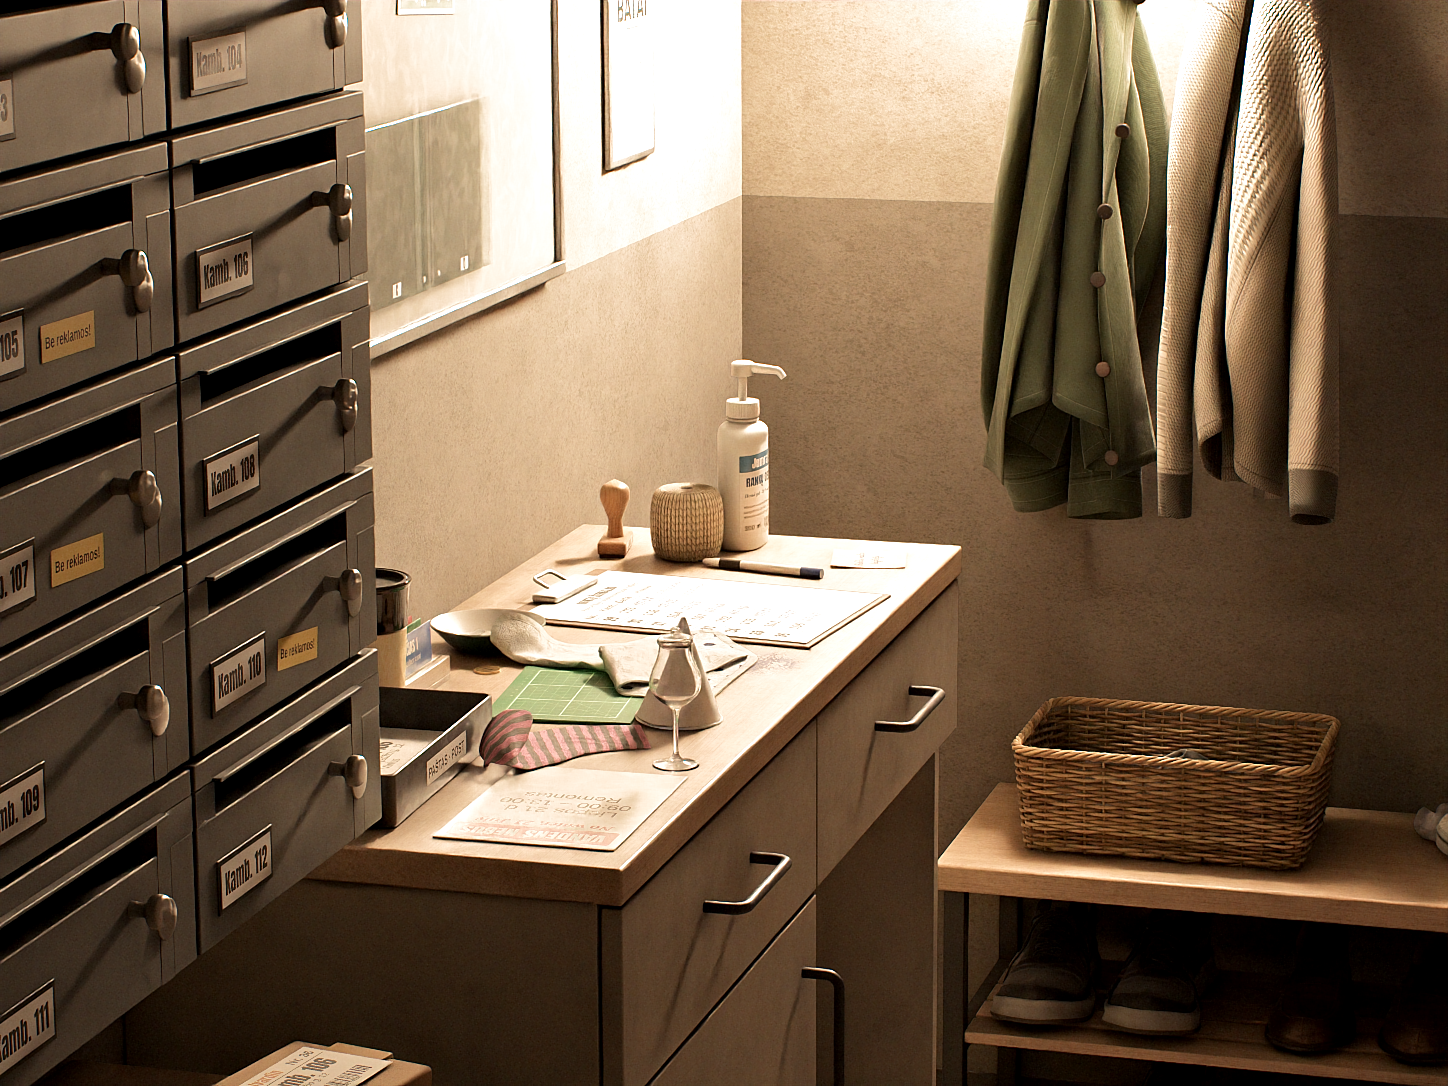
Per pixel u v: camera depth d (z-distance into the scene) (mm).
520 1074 2907
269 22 2473
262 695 2526
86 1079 2859
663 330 4306
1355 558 4469
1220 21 4253
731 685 3376
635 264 4189
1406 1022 4277
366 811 2724
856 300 4575
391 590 3199
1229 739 4490
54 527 2210
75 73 2203
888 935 4028
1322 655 4505
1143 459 4397
